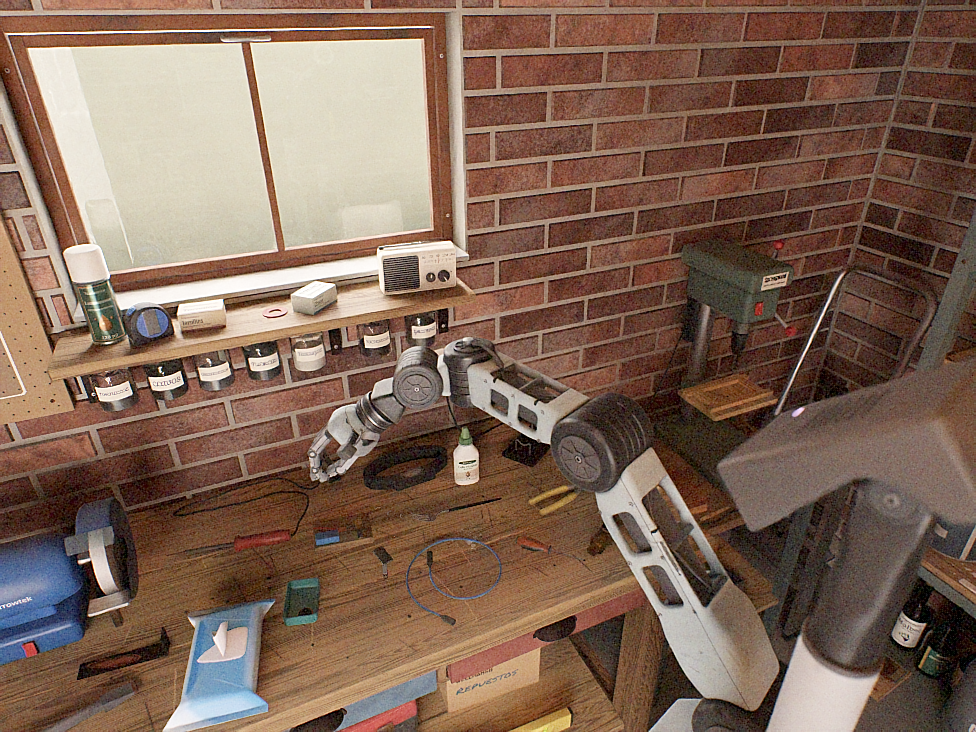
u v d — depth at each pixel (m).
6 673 1.063
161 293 1.263
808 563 1.994
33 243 1.108
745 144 1.663
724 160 1.666
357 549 1.303
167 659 1.083
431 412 1.626
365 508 1.413
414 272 1.311
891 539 0.379
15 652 1.068
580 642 1.864
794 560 1.873
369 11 1.170
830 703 0.445
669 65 1.468
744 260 1.565
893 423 0.327
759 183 1.746
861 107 1.775
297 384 1.445
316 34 1.220
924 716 1.883
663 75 1.474
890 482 0.336
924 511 0.352
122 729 0.977
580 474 0.766
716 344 1.967
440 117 1.385
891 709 1.902
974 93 1.636
